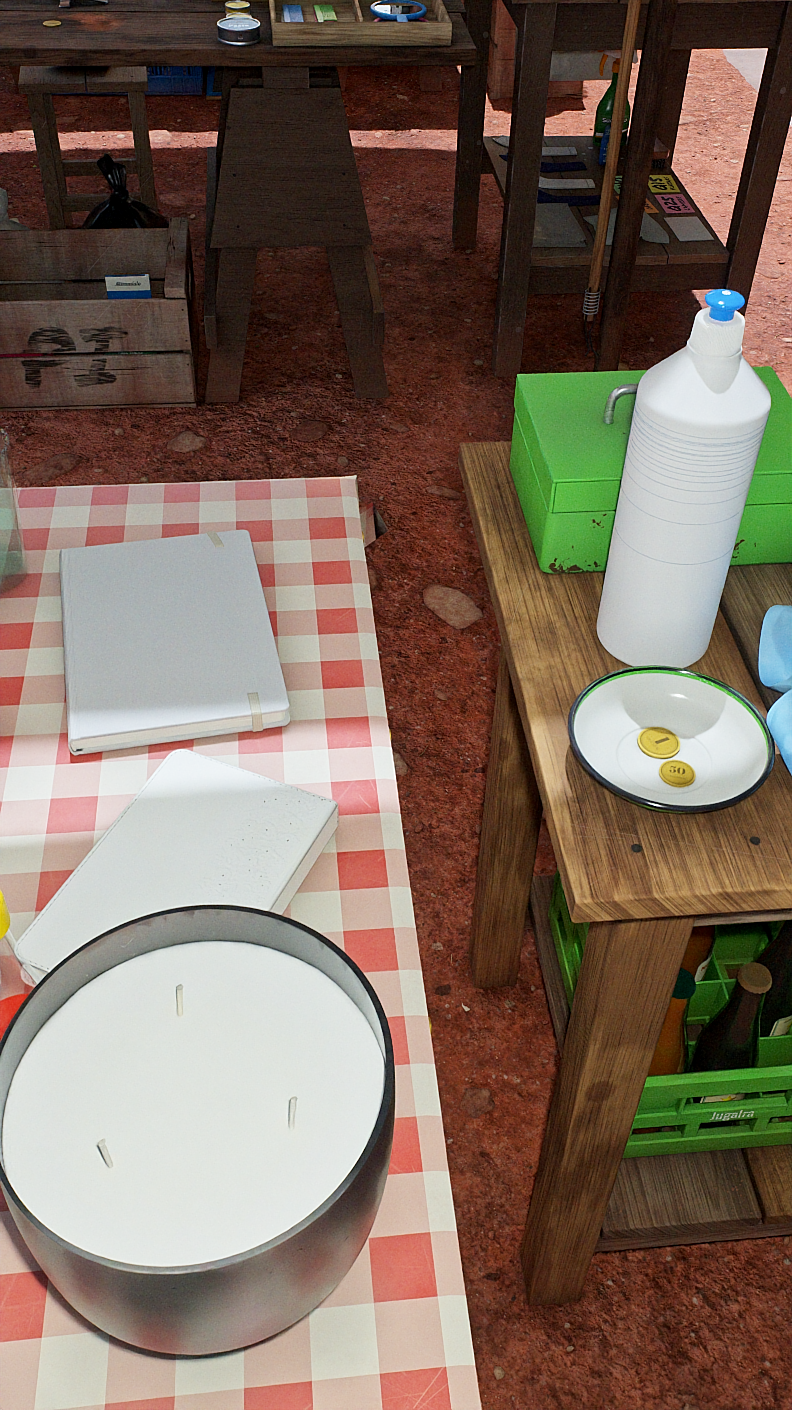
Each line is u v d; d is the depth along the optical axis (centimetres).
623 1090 99.7
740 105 403.1
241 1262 44.1
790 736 82.5
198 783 77.6
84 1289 46.2
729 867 77.2
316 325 286.3
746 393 76.5
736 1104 119.1
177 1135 50.0
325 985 55.3
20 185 340.0
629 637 88.8
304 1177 48.9
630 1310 129.3
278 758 82.8
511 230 248.4
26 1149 49.4
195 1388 54.9
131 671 86.0
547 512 94.7
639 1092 100.2
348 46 208.7
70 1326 56.6
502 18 385.5
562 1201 112.7
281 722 84.6
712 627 89.9
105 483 237.4
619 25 226.3
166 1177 48.8
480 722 192.6
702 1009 134.1
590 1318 128.4
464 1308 57.7
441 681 199.1
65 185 312.5
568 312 294.4
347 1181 46.1
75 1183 48.5
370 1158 47.1
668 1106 118.5
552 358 277.7
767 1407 123.4
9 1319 56.8
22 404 253.3
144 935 55.4
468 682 199.1
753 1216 120.6
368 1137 50.2
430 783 182.6
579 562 97.7
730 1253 134.0
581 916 76.1
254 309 290.1
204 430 252.3
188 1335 47.6
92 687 84.7
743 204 250.5
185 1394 54.7
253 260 239.8
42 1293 57.6
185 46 206.2
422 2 224.6
